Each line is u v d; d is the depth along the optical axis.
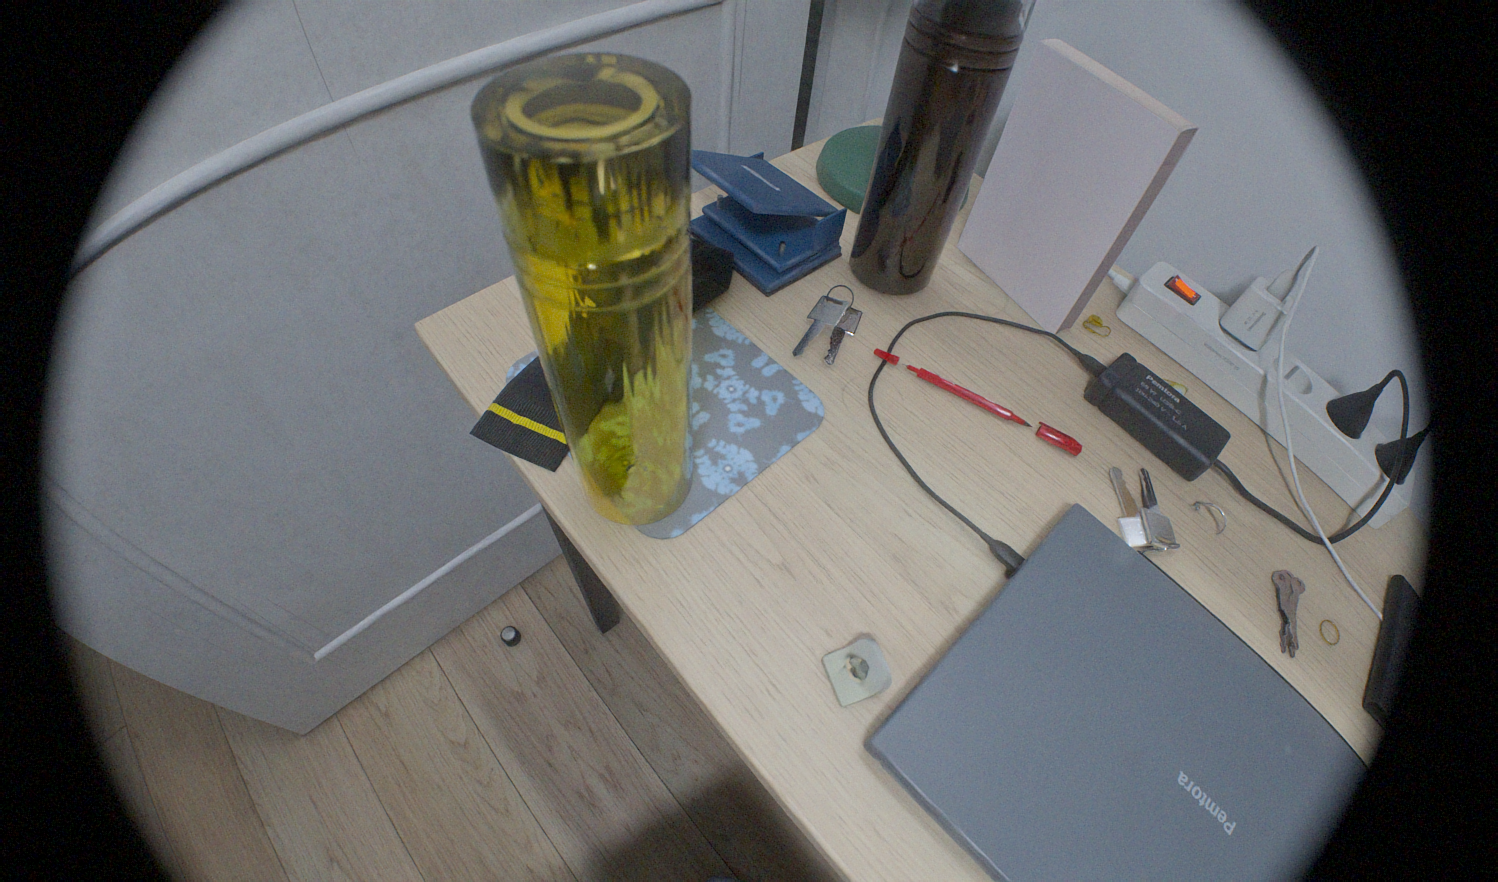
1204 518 0.411
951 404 0.452
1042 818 0.286
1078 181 0.417
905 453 0.426
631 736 0.998
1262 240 0.471
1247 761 0.302
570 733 0.994
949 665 0.327
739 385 0.447
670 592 0.362
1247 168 0.449
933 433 0.436
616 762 0.975
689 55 0.602
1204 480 0.430
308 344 0.532
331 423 0.608
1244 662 0.333
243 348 0.488
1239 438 0.454
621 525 0.383
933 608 0.366
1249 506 0.420
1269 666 0.334
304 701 0.887
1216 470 0.435
